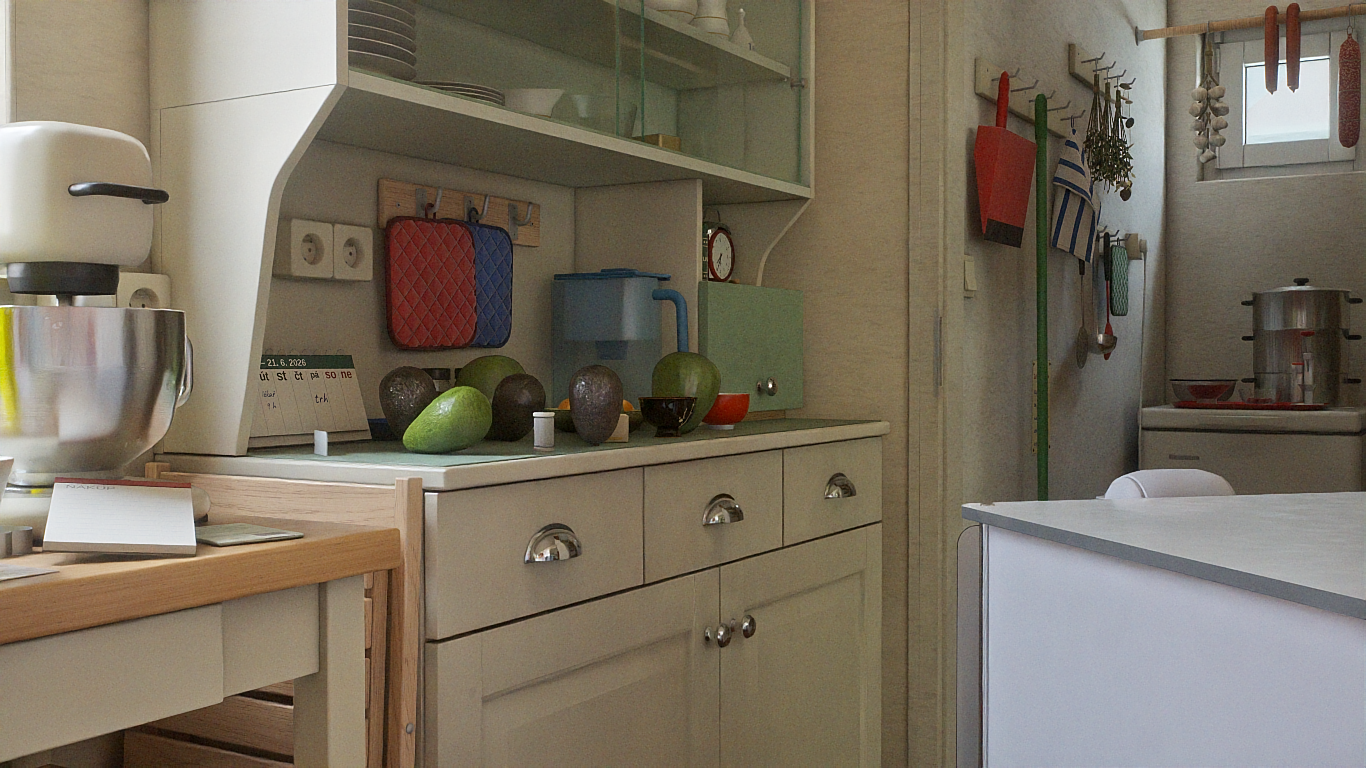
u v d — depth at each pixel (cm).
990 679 102.6
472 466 139.9
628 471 167.9
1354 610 63.1
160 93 156.9
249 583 104.1
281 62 146.8
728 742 191.1
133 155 116.2
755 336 230.6
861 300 250.1
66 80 148.6
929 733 244.3
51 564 97.4
